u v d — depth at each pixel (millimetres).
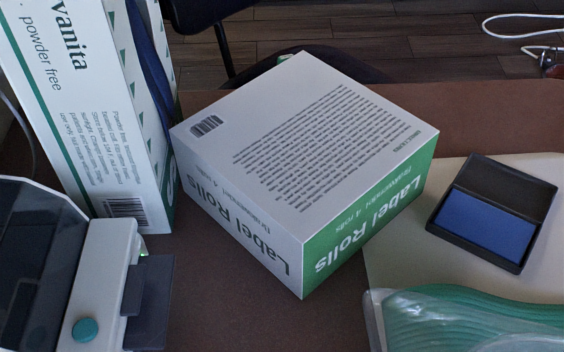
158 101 393
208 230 436
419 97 544
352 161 382
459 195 442
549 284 396
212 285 401
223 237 431
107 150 360
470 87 553
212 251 422
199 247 425
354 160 382
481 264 409
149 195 397
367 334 373
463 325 337
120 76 313
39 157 496
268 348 367
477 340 334
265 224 363
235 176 374
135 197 398
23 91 319
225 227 432
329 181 369
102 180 383
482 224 422
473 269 406
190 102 545
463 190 446
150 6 386
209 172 390
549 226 432
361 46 2074
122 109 333
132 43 333
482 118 521
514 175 467
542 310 376
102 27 288
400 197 421
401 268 408
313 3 2295
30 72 309
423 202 451
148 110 369
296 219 348
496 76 1933
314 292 396
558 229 430
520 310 371
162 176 406
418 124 406
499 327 351
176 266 413
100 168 373
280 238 357
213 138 401
